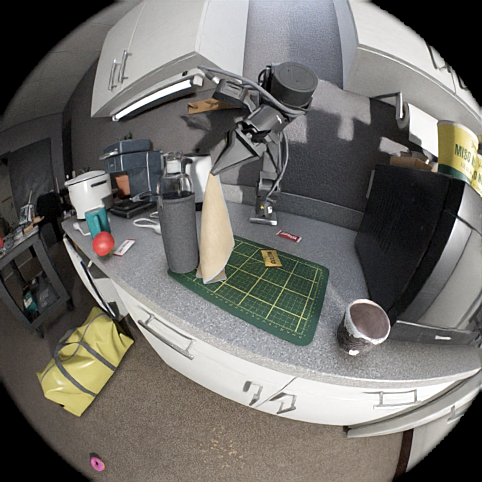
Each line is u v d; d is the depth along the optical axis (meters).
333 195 0.575
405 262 0.174
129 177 0.618
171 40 0.199
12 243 0.372
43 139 0.946
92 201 0.535
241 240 0.445
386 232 0.254
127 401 0.557
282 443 0.461
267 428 0.553
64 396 0.281
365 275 0.342
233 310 0.253
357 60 0.156
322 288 0.302
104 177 0.561
